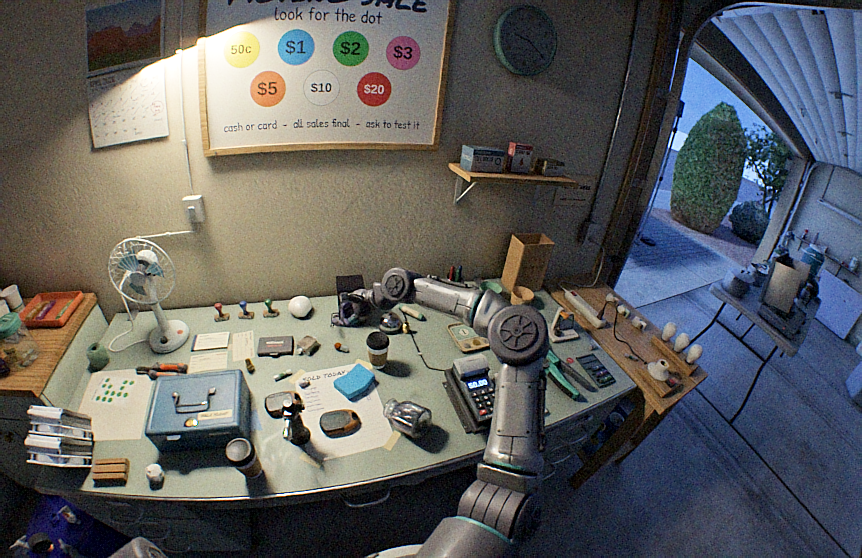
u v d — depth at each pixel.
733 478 1.137
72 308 0.669
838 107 0.991
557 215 1.367
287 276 1.077
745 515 0.918
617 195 1.444
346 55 0.778
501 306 0.450
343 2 0.693
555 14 0.889
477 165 0.975
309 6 0.669
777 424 1.402
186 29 0.576
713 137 4.377
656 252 3.926
